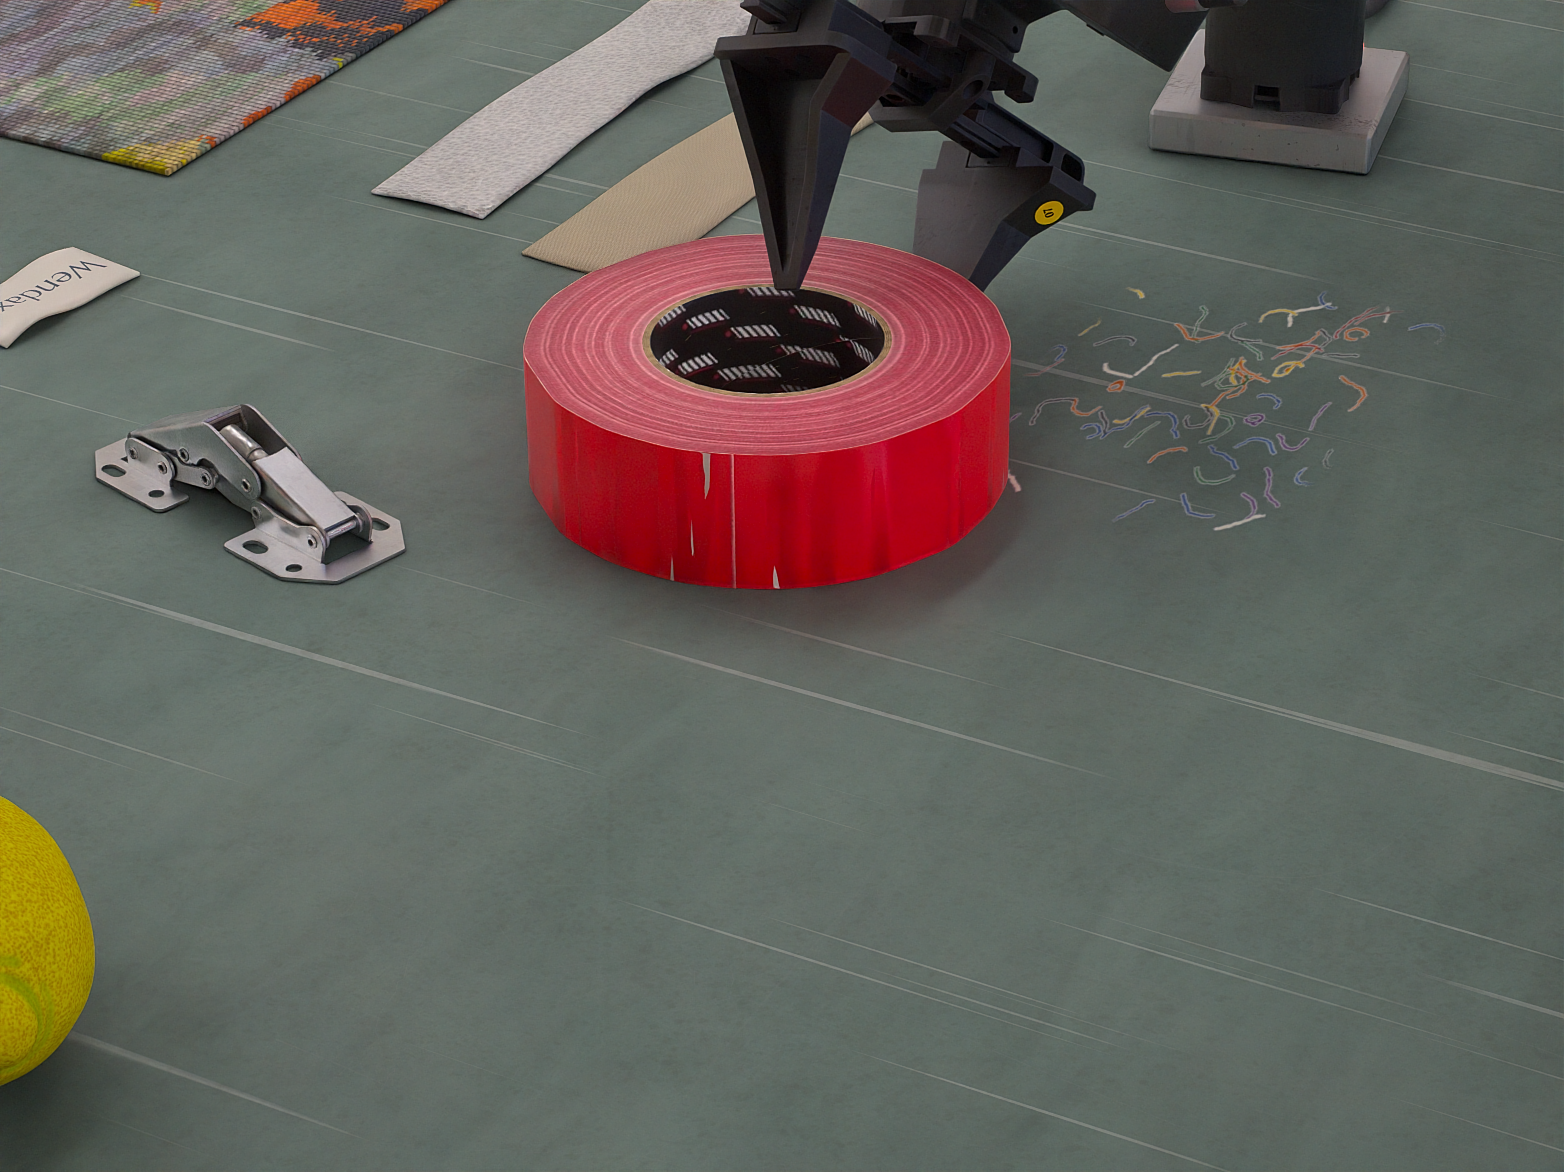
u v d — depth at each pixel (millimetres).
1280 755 1182
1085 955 1096
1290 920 1110
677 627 1248
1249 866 1132
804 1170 1018
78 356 1411
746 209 1509
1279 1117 1034
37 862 1031
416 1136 1031
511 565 1282
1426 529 1296
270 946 1104
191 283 1460
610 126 1576
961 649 1235
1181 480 1325
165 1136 1032
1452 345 1407
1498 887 1122
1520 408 1366
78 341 1421
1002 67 1367
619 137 1567
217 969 1095
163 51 1638
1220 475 1328
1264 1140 1026
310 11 1673
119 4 1682
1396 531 1295
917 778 1173
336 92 1607
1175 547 1287
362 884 1129
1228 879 1127
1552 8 1669
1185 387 1382
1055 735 1192
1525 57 1625
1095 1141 1027
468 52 1641
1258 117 1535
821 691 1215
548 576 1276
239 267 1471
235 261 1475
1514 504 1309
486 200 1512
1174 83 1564
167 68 1623
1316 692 1211
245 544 1294
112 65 1627
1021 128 1413
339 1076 1053
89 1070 1057
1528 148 1549
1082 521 1302
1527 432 1351
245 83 1609
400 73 1623
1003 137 1400
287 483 1291
